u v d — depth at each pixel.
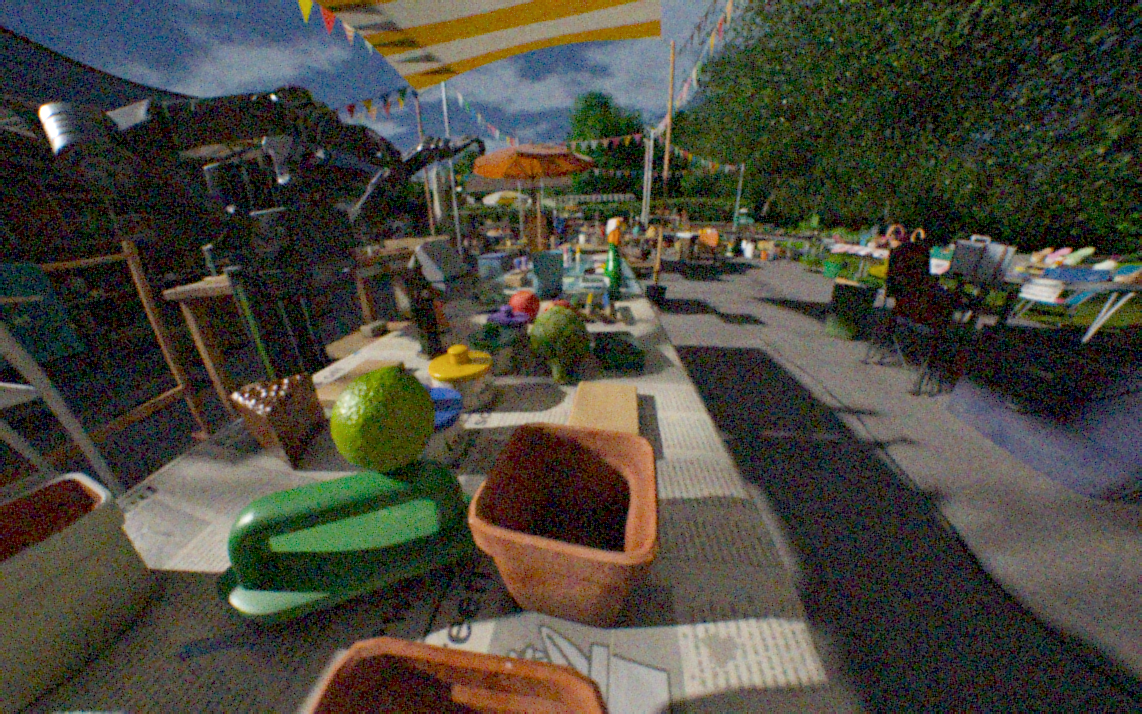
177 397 1.290
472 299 0.987
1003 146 3.769
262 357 0.865
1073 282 2.079
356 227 0.976
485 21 1.983
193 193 0.453
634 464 0.193
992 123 3.678
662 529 0.225
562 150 5.103
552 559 0.129
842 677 0.578
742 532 0.217
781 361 2.184
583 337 0.435
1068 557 0.718
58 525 0.148
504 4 1.793
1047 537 0.774
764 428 1.471
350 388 0.154
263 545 0.154
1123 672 0.529
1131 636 0.576
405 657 0.091
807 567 0.837
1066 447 0.939
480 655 0.091
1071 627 0.583
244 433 0.347
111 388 2.154
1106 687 0.509
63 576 0.119
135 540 0.203
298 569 0.163
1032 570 0.695
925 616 0.650
